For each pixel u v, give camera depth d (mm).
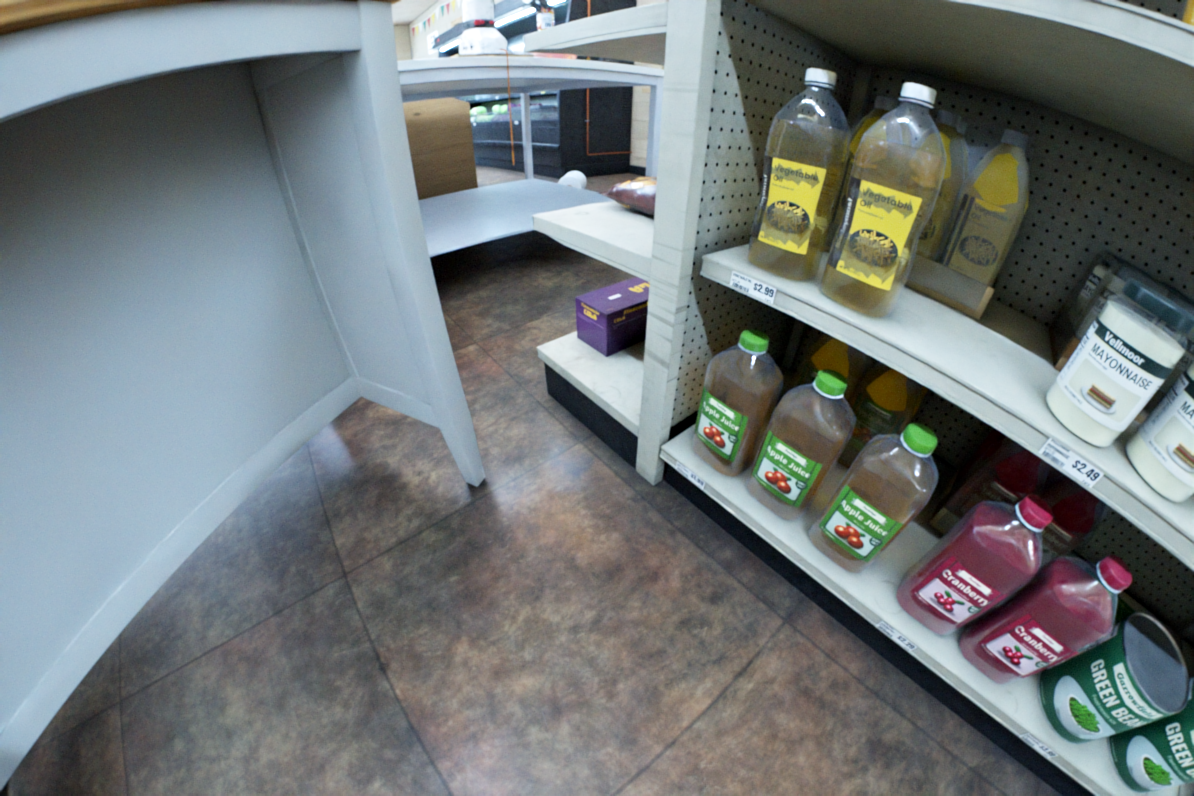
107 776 251
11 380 189
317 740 437
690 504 855
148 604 515
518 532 783
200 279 419
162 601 530
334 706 485
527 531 786
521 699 544
